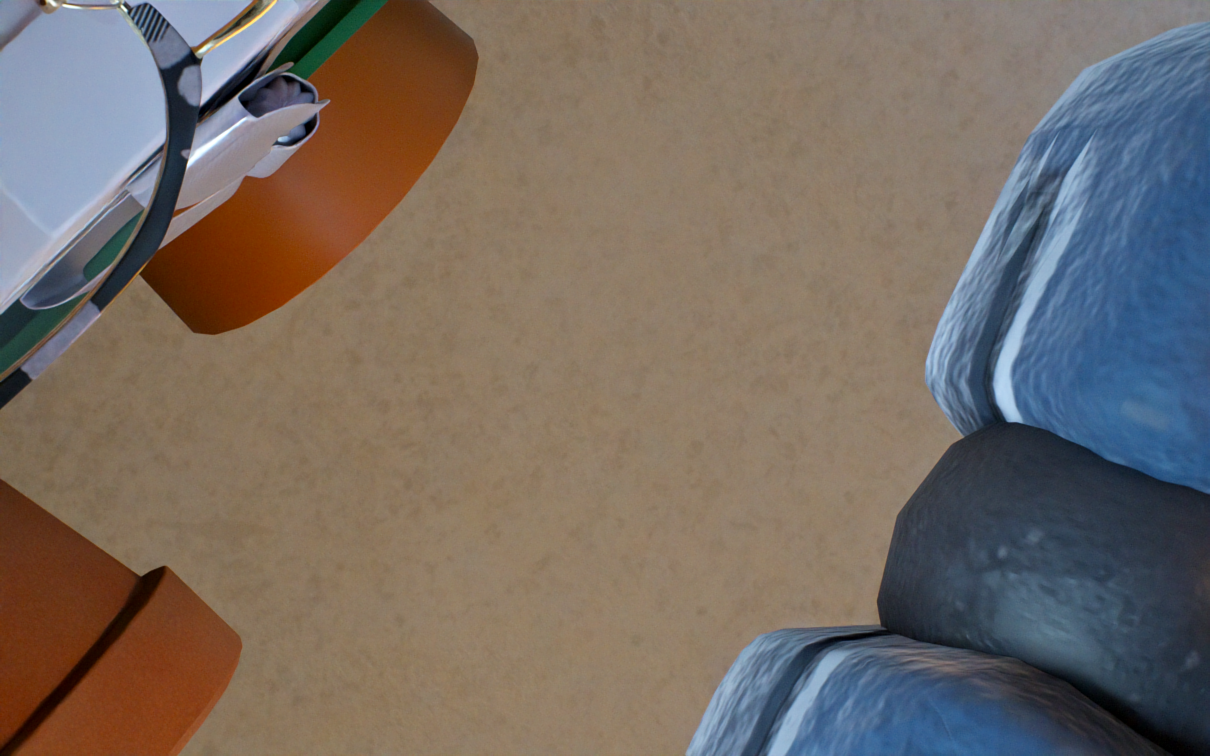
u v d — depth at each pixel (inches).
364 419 49.88
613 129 50.18
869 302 50.93
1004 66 51.02
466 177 49.89
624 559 50.60
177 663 22.91
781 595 51.00
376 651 50.12
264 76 13.87
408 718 50.25
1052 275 3.79
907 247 50.96
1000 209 4.00
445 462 50.10
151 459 49.45
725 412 50.70
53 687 22.30
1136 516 3.62
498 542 50.30
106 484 49.37
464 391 50.08
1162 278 3.62
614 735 50.74
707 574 50.80
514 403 50.21
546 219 50.11
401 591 50.12
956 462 3.81
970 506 3.72
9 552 22.89
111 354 49.27
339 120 24.49
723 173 50.47
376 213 24.69
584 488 50.44
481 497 50.22
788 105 50.56
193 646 23.21
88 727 22.09
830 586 51.10
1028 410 3.76
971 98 50.97
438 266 49.91
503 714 50.46
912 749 3.49
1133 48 4.02
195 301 25.35
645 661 50.74
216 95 14.46
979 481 3.74
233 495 49.66
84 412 49.26
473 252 49.98
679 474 50.65
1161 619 3.59
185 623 23.34
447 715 50.34
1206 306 3.60
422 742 50.30
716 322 50.59
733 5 50.34
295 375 49.69
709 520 50.76
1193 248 3.62
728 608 50.89
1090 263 3.73
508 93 49.91
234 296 25.06
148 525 49.50
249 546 49.74
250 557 49.75
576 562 50.49
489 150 49.92
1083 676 3.60
